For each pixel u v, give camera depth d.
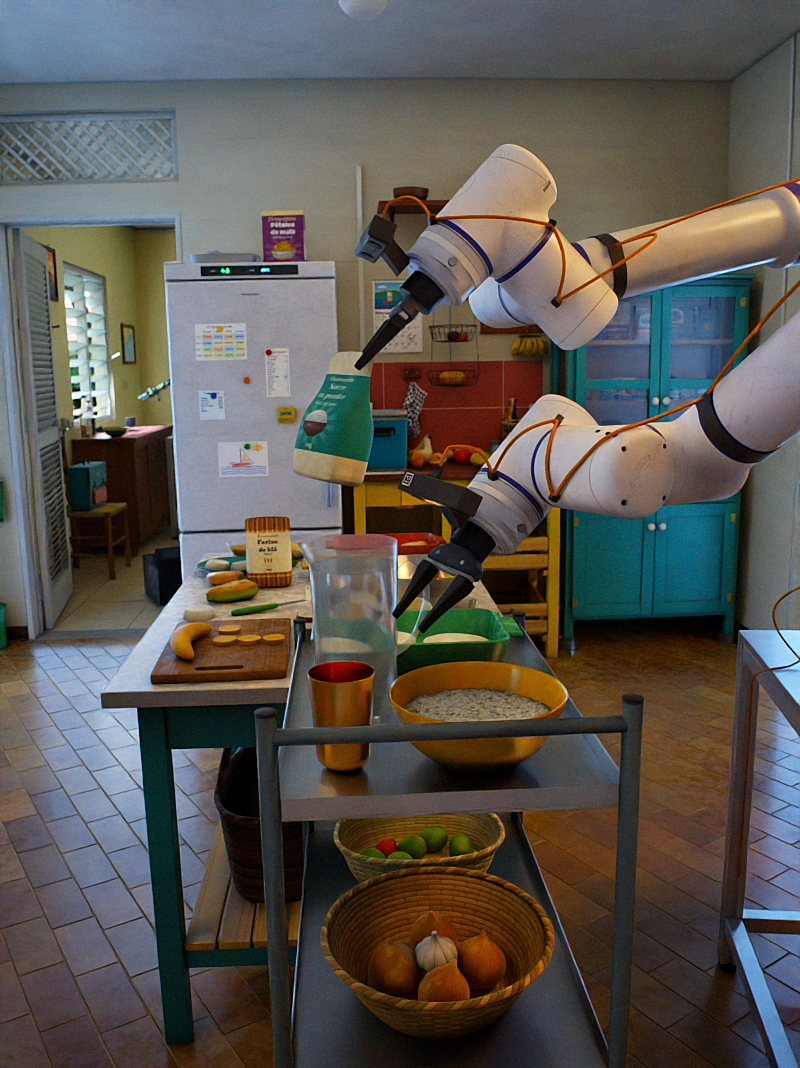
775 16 3.483
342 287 4.411
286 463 3.852
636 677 3.922
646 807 2.766
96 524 6.613
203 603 2.226
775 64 3.871
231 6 3.334
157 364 8.796
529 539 4.107
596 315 1.149
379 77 4.220
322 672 1.073
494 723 0.927
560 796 0.949
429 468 4.176
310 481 3.871
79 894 2.347
